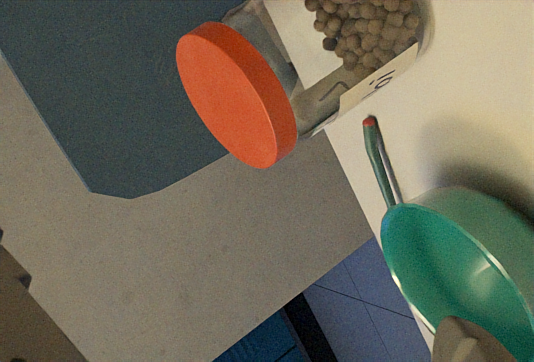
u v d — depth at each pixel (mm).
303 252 1494
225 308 1442
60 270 1324
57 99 1003
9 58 989
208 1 1013
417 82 616
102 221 1344
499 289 651
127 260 1366
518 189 596
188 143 1027
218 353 1444
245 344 2928
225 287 1439
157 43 1011
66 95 1004
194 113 1025
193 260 1412
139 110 1017
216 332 1439
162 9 1007
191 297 1416
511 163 587
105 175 1017
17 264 132
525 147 569
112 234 1353
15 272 130
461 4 544
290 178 1472
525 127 559
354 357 3011
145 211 1372
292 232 1482
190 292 1414
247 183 1440
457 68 578
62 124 1007
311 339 3078
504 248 562
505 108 564
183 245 1403
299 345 3036
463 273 662
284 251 1479
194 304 1419
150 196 1373
